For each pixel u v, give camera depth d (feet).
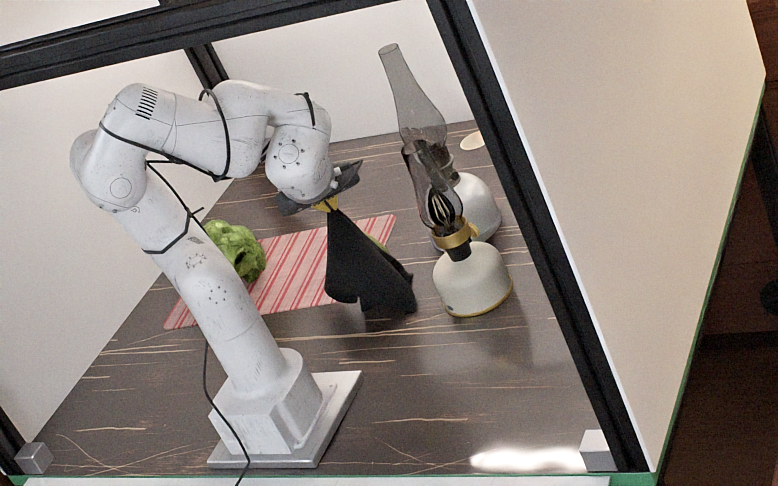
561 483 5.015
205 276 5.482
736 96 6.386
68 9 7.335
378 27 7.717
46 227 7.032
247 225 7.901
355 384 6.011
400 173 7.680
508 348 5.850
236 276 5.590
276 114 5.464
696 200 5.626
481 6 3.912
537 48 4.255
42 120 7.080
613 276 4.657
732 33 6.444
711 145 5.913
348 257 6.298
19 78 4.763
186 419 6.395
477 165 7.390
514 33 4.105
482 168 7.338
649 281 4.989
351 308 6.650
